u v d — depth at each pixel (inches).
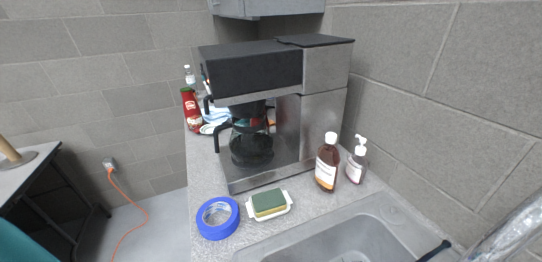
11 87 44.88
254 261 18.93
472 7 14.84
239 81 18.41
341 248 24.91
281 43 22.29
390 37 21.31
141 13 47.08
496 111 14.97
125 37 48.11
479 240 8.61
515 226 7.75
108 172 58.84
